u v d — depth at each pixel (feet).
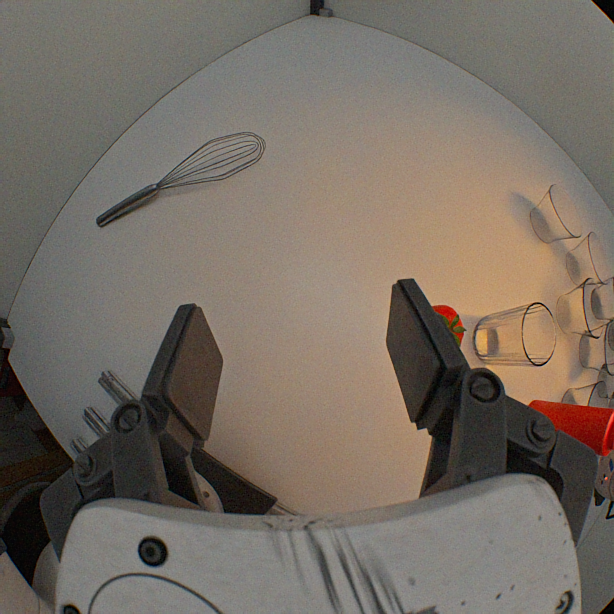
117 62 0.753
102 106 0.904
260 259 1.014
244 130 1.123
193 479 0.212
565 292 0.963
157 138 1.143
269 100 1.159
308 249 1.016
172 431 0.205
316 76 1.195
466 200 1.044
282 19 1.297
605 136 0.647
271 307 0.986
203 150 1.111
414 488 0.860
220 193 1.066
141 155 1.128
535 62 0.707
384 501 0.857
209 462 0.820
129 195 1.087
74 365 0.966
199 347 0.280
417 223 1.027
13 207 0.771
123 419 0.185
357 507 0.857
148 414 0.191
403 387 0.269
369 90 1.169
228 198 1.060
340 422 0.917
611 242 1.010
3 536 2.577
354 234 1.022
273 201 1.052
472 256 1.001
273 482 0.885
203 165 1.095
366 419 0.916
